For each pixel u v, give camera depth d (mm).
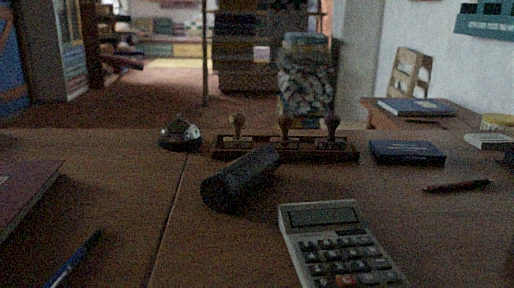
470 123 1520
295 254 410
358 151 691
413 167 675
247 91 5289
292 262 417
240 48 4533
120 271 396
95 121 3951
